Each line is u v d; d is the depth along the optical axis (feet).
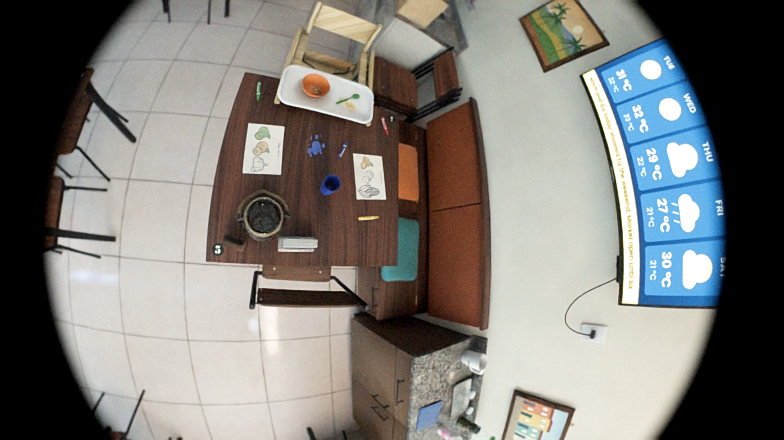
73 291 1.772
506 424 2.698
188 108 3.584
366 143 3.253
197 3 3.195
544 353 2.569
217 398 3.444
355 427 5.122
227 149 2.215
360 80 3.234
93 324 2.014
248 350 4.061
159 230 3.267
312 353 4.833
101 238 2.127
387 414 3.454
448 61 4.106
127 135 2.506
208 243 2.062
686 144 0.854
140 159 2.988
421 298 4.825
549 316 2.627
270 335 4.378
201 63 3.638
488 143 3.803
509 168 3.422
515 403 2.692
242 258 2.264
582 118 2.240
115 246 2.617
